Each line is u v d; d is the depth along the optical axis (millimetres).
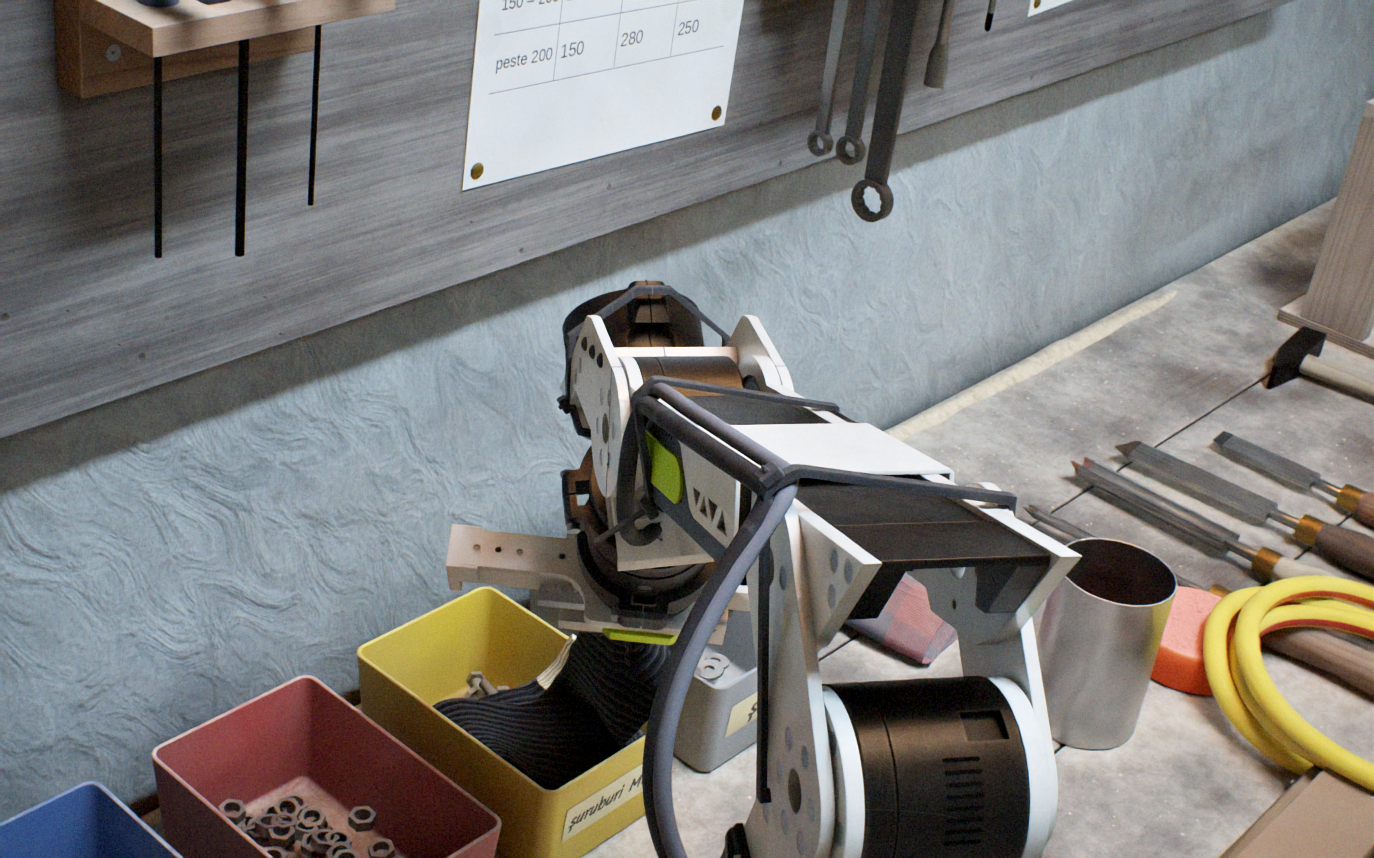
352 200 913
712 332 1252
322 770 1043
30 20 741
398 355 1029
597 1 985
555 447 1173
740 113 1123
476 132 957
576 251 1108
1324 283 1716
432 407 1068
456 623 1113
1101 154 1586
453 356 1064
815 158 1204
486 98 952
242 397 953
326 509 1036
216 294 872
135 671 976
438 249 973
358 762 1018
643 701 991
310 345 975
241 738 1009
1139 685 1147
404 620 1129
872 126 1240
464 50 928
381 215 932
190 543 968
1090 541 1170
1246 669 1169
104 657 955
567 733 1052
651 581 812
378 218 931
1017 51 1344
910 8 1118
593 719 1062
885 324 1426
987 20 1199
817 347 1364
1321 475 1505
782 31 1121
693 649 506
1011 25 1323
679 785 1091
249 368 949
